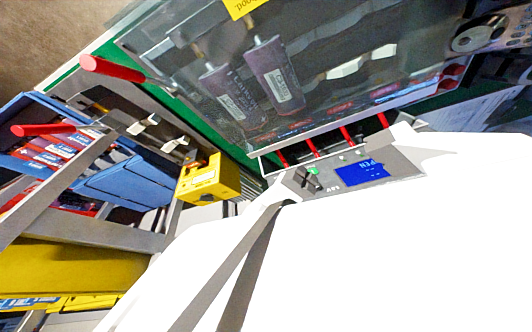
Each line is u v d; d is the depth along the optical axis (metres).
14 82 0.868
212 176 0.394
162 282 0.059
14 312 1.644
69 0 0.659
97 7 0.683
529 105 0.476
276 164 0.569
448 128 0.514
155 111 0.339
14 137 0.504
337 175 0.327
